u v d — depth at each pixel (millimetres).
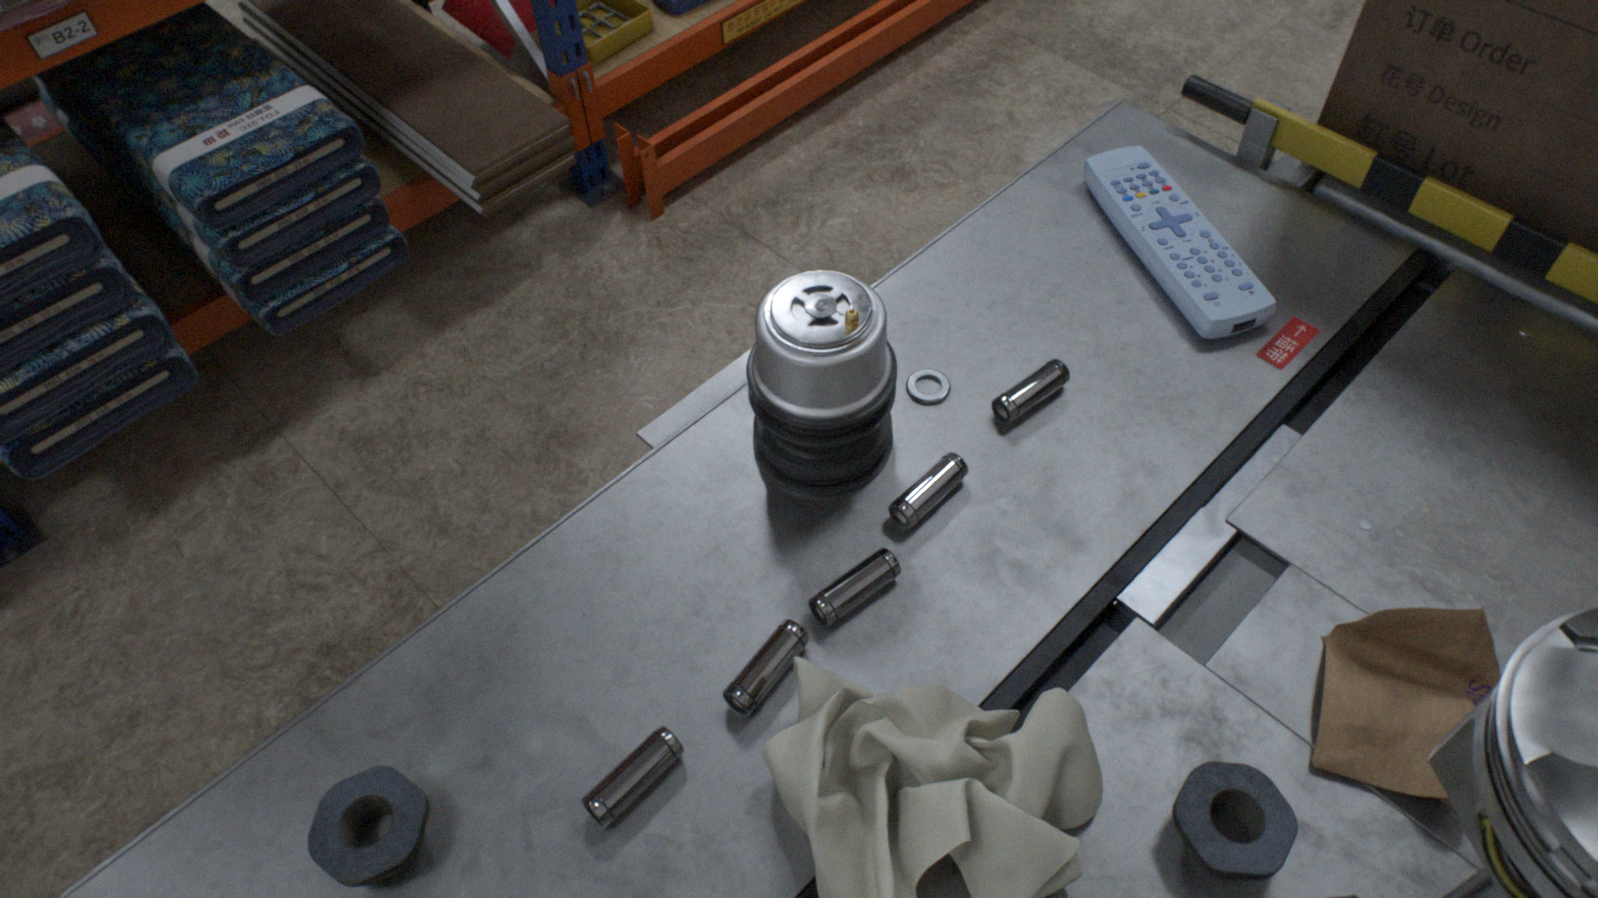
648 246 1951
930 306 795
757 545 676
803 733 557
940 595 652
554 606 654
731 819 575
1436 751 346
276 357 1812
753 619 645
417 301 1882
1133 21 2336
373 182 1527
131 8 1329
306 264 1537
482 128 1704
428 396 1752
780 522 686
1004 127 2129
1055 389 733
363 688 625
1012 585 655
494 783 590
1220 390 741
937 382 752
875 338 623
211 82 1507
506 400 1743
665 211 2006
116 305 1373
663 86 2238
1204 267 781
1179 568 659
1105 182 839
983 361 762
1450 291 791
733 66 2274
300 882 561
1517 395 732
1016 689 615
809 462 683
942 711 580
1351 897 485
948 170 2056
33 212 1261
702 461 716
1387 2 772
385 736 607
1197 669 619
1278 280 802
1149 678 617
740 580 661
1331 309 784
